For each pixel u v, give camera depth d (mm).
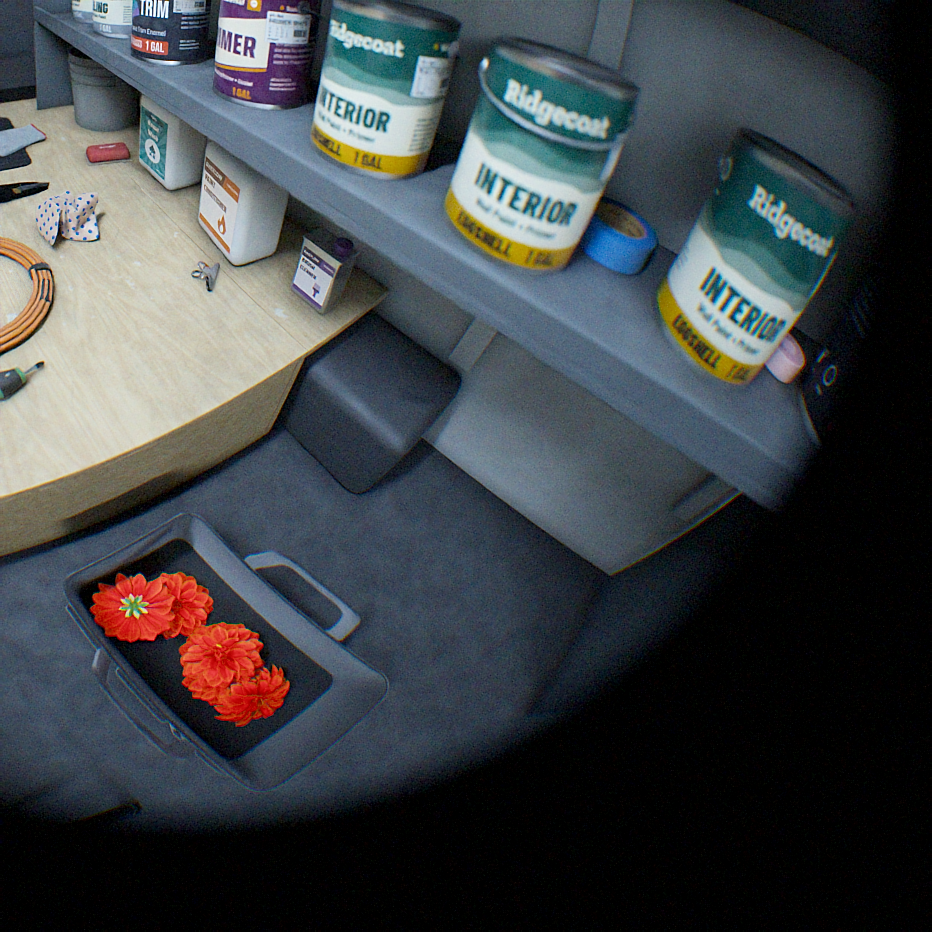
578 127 249
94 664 173
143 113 1068
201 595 370
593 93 236
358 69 452
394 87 432
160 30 833
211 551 407
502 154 311
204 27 868
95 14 1077
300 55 639
